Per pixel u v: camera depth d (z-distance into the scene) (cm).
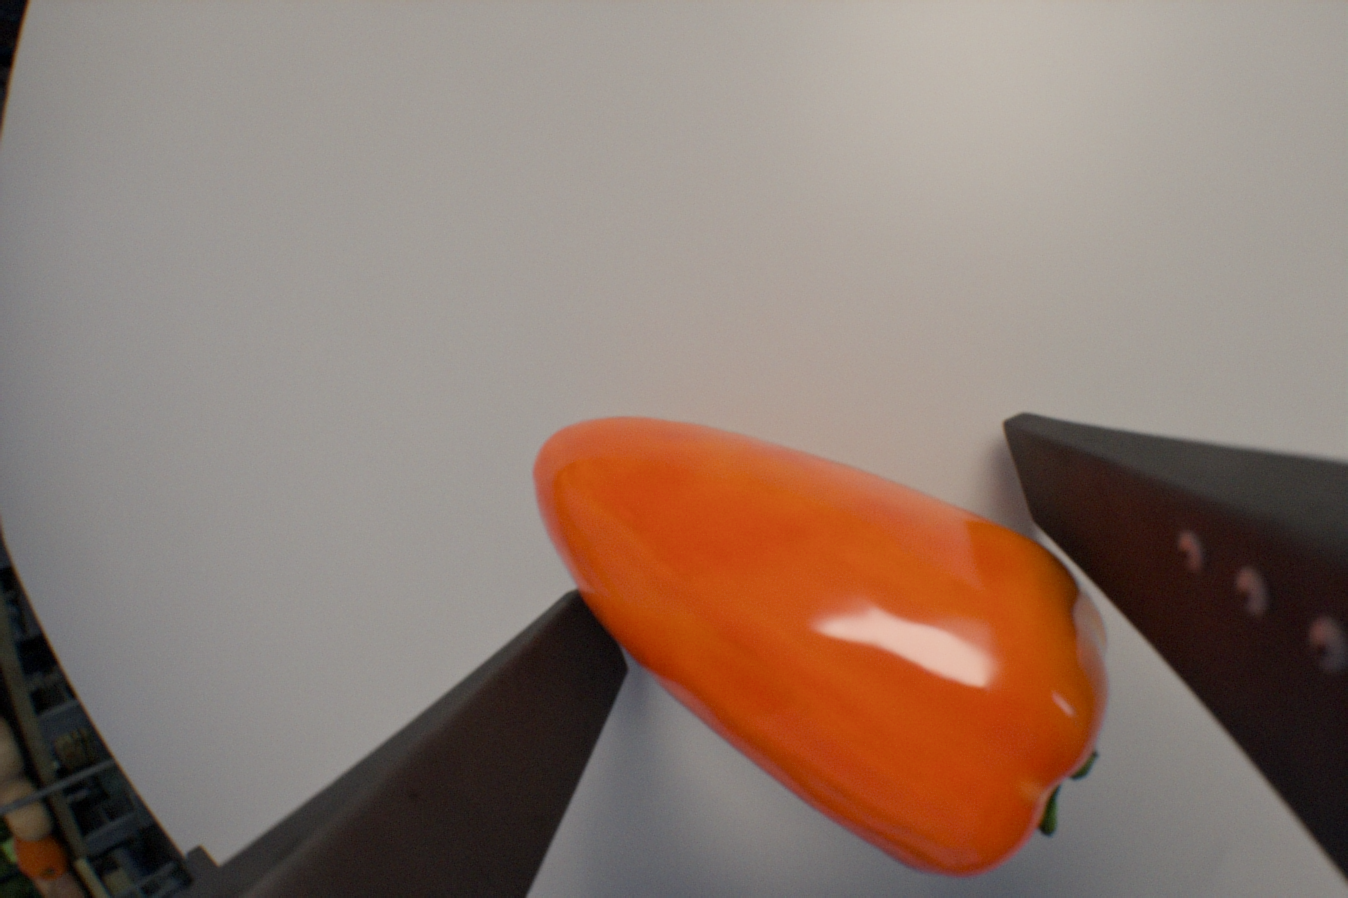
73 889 226.6
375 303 11.6
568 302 9.8
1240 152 5.7
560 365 10.1
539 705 6.3
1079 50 6.3
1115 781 7.3
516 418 10.6
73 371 21.7
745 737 5.7
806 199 8.2
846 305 8.2
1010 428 6.6
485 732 5.3
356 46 11.2
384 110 11.0
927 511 5.9
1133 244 6.5
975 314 7.5
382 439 12.0
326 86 11.7
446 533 11.6
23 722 169.3
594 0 8.9
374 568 12.8
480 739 5.2
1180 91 5.9
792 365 8.6
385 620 12.9
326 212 12.0
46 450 26.2
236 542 15.5
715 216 8.7
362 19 11.0
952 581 5.1
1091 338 6.9
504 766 5.3
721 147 8.5
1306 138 5.2
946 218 7.5
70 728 195.5
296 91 12.1
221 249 14.1
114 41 17.7
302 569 14.1
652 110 8.8
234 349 14.2
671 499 6.4
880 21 7.3
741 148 8.4
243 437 14.5
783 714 5.3
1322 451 5.7
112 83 17.7
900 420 8.1
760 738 5.5
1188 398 6.5
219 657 17.5
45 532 29.4
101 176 18.4
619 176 9.2
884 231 7.8
